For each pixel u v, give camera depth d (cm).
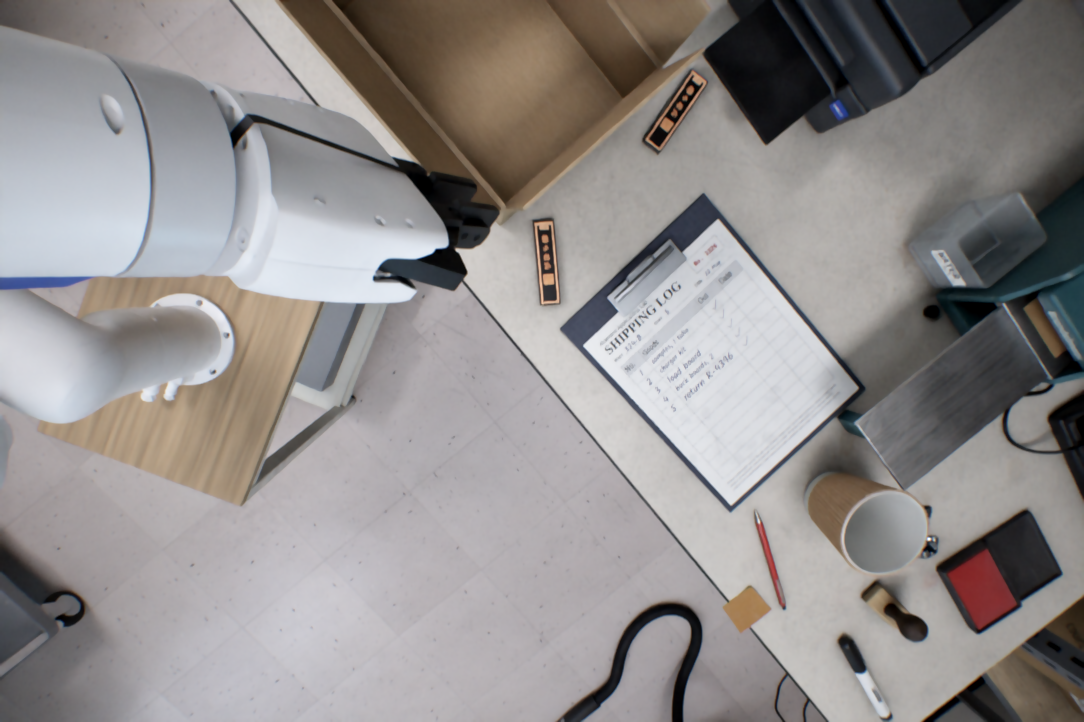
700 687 181.1
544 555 170.7
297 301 83.1
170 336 69.5
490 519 167.8
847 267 72.7
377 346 158.2
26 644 139.7
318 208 23.8
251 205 22.5
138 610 163.6
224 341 82.2
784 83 61.6
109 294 81.0
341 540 165.3
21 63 16.5
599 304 70.5
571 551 171.2
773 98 61.7
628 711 180.4
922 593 80.2
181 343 71.5
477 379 161.7
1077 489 79.8
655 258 69.9
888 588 79.7
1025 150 72.3
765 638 79.3
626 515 170.9
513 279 69.7
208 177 20.5
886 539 70.8
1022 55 70.6
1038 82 71.2
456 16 64.3
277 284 24.5
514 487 167.0
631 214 69.6
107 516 159.1
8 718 165.1
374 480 163.5
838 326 73.7
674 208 69.9
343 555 165.9
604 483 168.9
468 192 37.5
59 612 153.0
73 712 166.4
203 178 20.3
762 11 60.3
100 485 157.8
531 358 71.2
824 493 71.8
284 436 159.8
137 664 165.8
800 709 185.1
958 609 80.7
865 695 81.9
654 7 49.7
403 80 64.9
